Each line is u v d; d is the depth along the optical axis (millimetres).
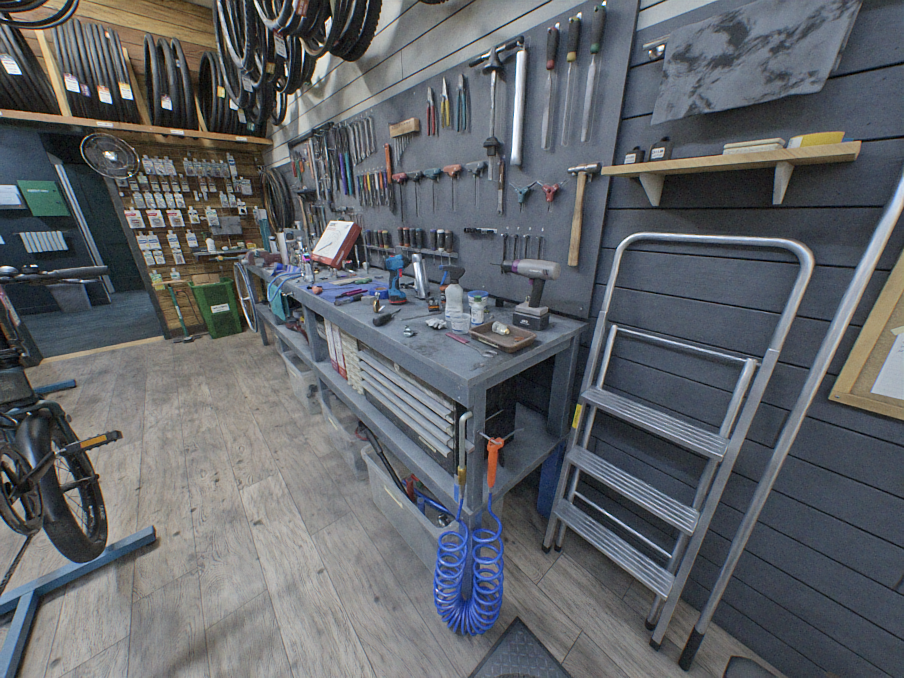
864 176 625
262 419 2138
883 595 751
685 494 1032
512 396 1155
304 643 1033
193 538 1369
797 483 816
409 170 1652
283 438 1958
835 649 844
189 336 3442
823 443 761
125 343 3395
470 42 1212
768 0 620
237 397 2394
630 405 989
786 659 935
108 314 4382
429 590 1170
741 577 969
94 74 2301
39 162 4129
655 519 1131
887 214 589
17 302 4319
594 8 836
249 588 1185
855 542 763
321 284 1761
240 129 3000
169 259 3337
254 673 969
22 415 2093
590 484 1307
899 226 609
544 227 1150
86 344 3397
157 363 2949
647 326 990
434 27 1329
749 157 618
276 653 1011
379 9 1437
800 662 911
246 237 3721
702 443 835
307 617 1098
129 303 4894
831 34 577
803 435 784
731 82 683
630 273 989
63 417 1071
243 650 1019
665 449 1044
